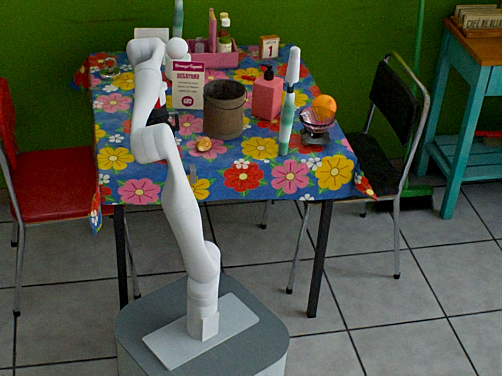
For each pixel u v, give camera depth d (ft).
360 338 9.335
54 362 8.754
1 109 8.199
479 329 9.552
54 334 9.092
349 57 10.738
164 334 7.868
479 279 10.291
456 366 9.051
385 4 10.357
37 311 9.368
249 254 10.441
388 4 10.366
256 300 8.382
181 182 6.736
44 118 10.316
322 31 10.409
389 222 11.161
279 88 8.403
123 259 8.377
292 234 10.825
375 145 10.027
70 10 9.500
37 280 9.796
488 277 10.332
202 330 7.726
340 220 11.134
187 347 7.748
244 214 11.118
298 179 8.029
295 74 7.416
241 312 8.181
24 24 9.478
